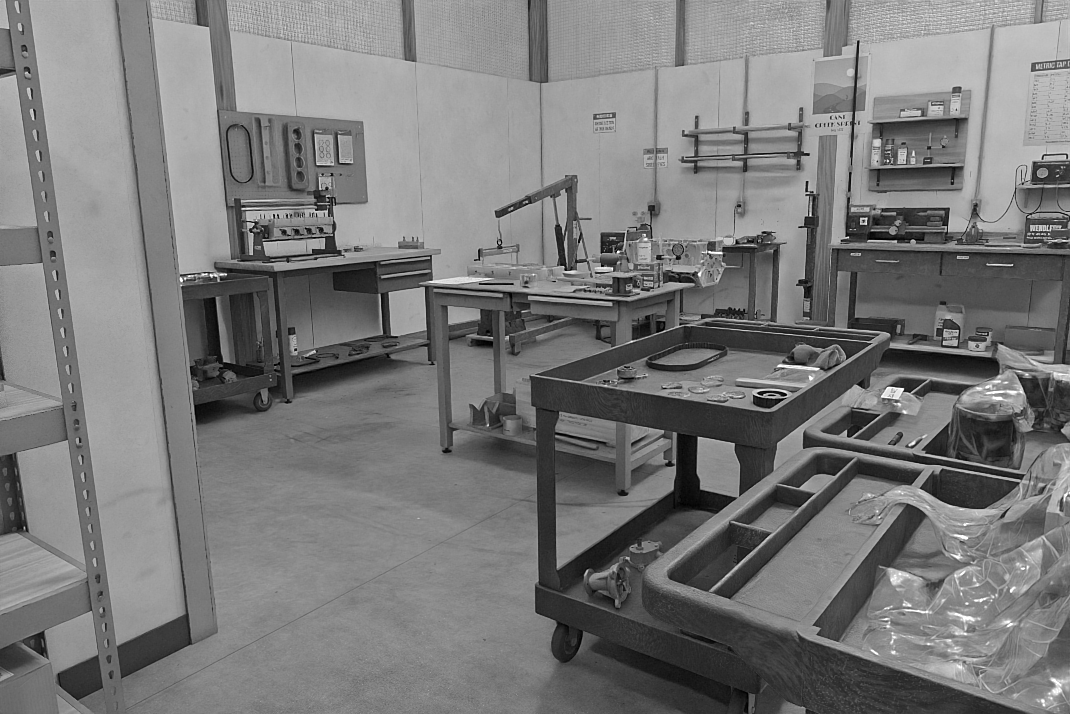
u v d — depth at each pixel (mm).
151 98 2072
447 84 6770
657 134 7163
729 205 6872
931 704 760
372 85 6107
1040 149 5466
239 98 5212
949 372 5570
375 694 2089
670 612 932
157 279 2135
